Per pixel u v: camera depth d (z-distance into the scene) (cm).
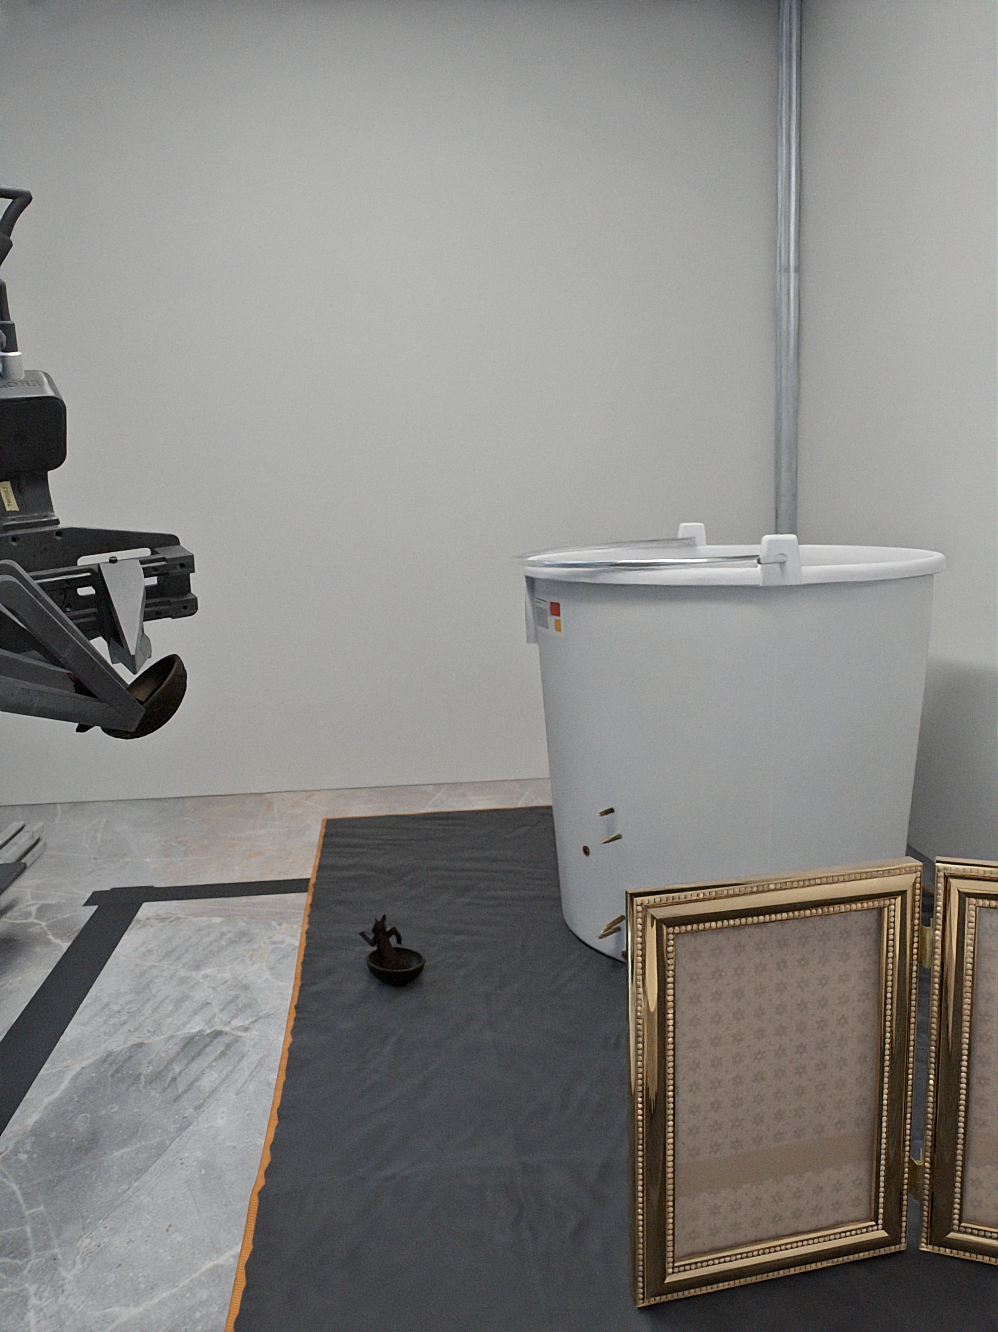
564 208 120.8
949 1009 45.2
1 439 54.8
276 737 125.9
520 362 122.7
